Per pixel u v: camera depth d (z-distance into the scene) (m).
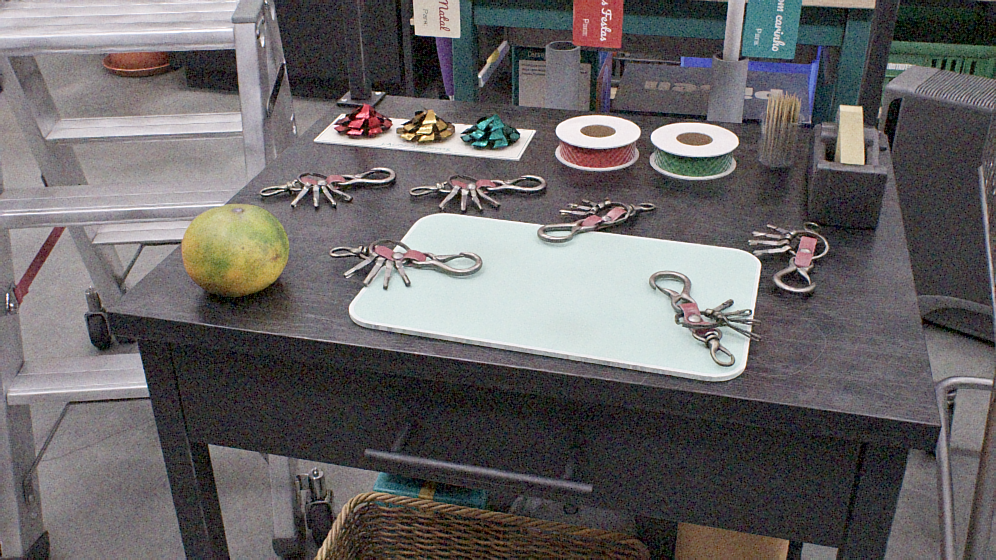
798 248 0.854
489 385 0.724
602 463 0.746
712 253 0.839
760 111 1.468
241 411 0.812
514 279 0.806
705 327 0.720
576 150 0.997
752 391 0.683
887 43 0.991
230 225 0.768
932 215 2.013
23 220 1.428
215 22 1.441
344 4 1.111
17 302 1.518
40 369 1.518
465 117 1.124
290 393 0.789
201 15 1.472
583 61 1.437
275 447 0.822
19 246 2.476
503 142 1.036
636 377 0.698
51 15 1.480
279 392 0.792
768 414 0.678
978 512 1.121
